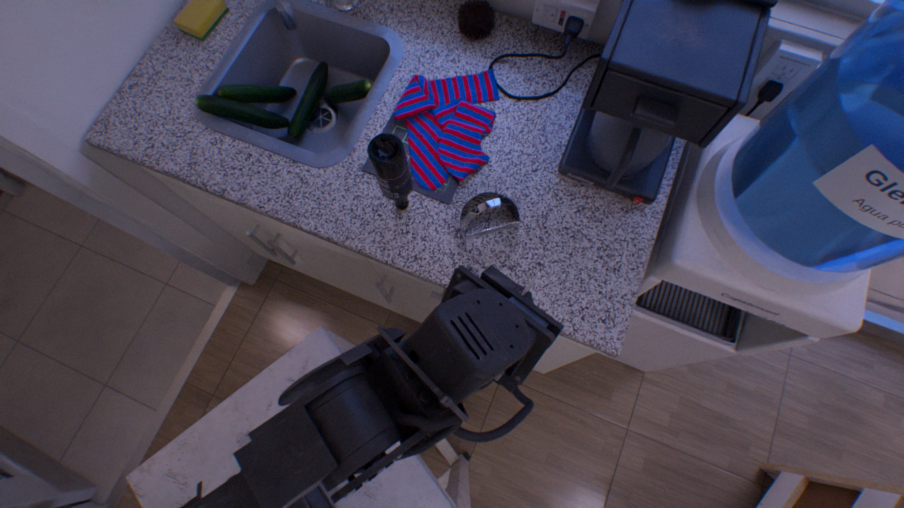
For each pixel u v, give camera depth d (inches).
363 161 35.12
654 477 60.21
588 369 64.48
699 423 62.01
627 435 61.81
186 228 51.31
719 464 60.45
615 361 64.70
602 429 62.12
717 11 23.39
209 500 10.96
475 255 32.68
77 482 59.77
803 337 33.13
